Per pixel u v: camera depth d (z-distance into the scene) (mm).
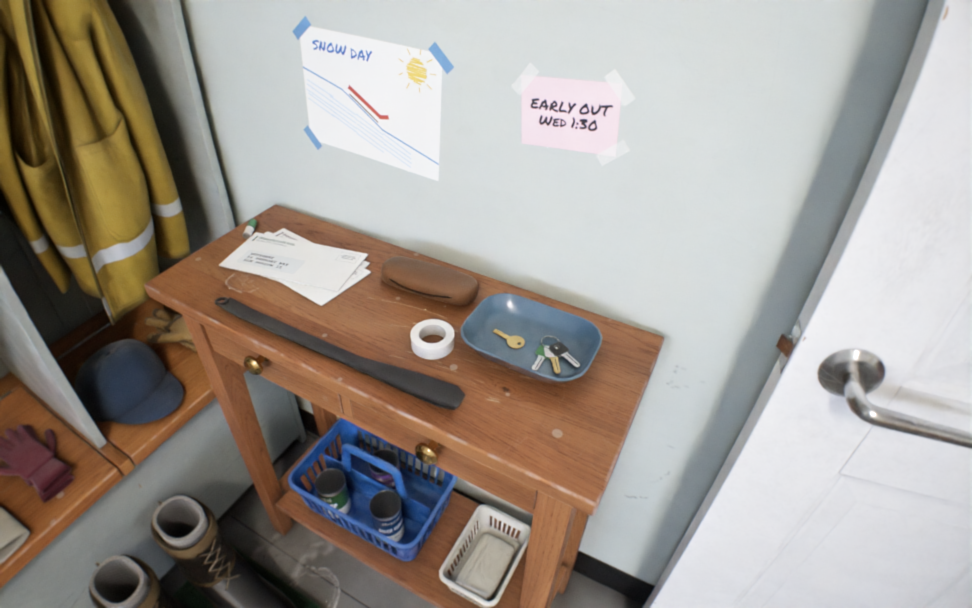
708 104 593
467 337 732
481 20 670
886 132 401
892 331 470
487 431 636
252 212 1139
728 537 721
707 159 626
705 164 630
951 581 628
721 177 629
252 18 850
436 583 1101
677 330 774
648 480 977
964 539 575
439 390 676
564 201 752
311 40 815
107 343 1230
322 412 1317
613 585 1230
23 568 857
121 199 865
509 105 715
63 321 1235
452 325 782
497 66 693
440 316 797
